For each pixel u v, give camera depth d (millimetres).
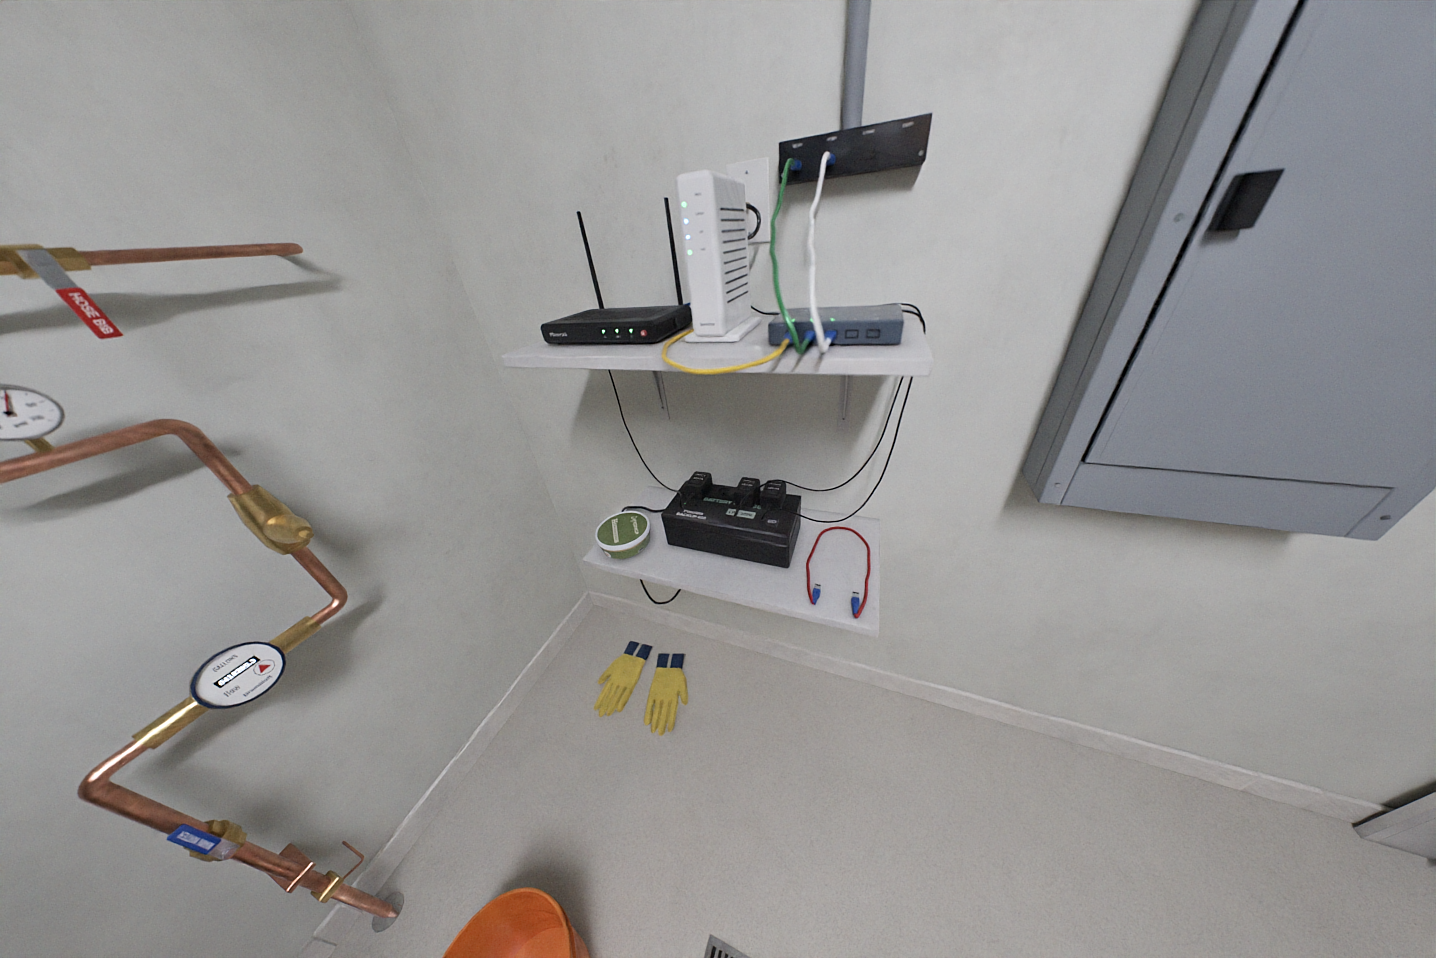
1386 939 703
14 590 466
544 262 822
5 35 429
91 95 478
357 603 797
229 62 574
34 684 483
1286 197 375
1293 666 713
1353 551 590
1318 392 438
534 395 1047
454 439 952
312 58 654
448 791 1024
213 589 613
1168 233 420
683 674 1243
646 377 885
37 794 493
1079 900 776
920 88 496
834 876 837
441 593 962
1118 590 755
